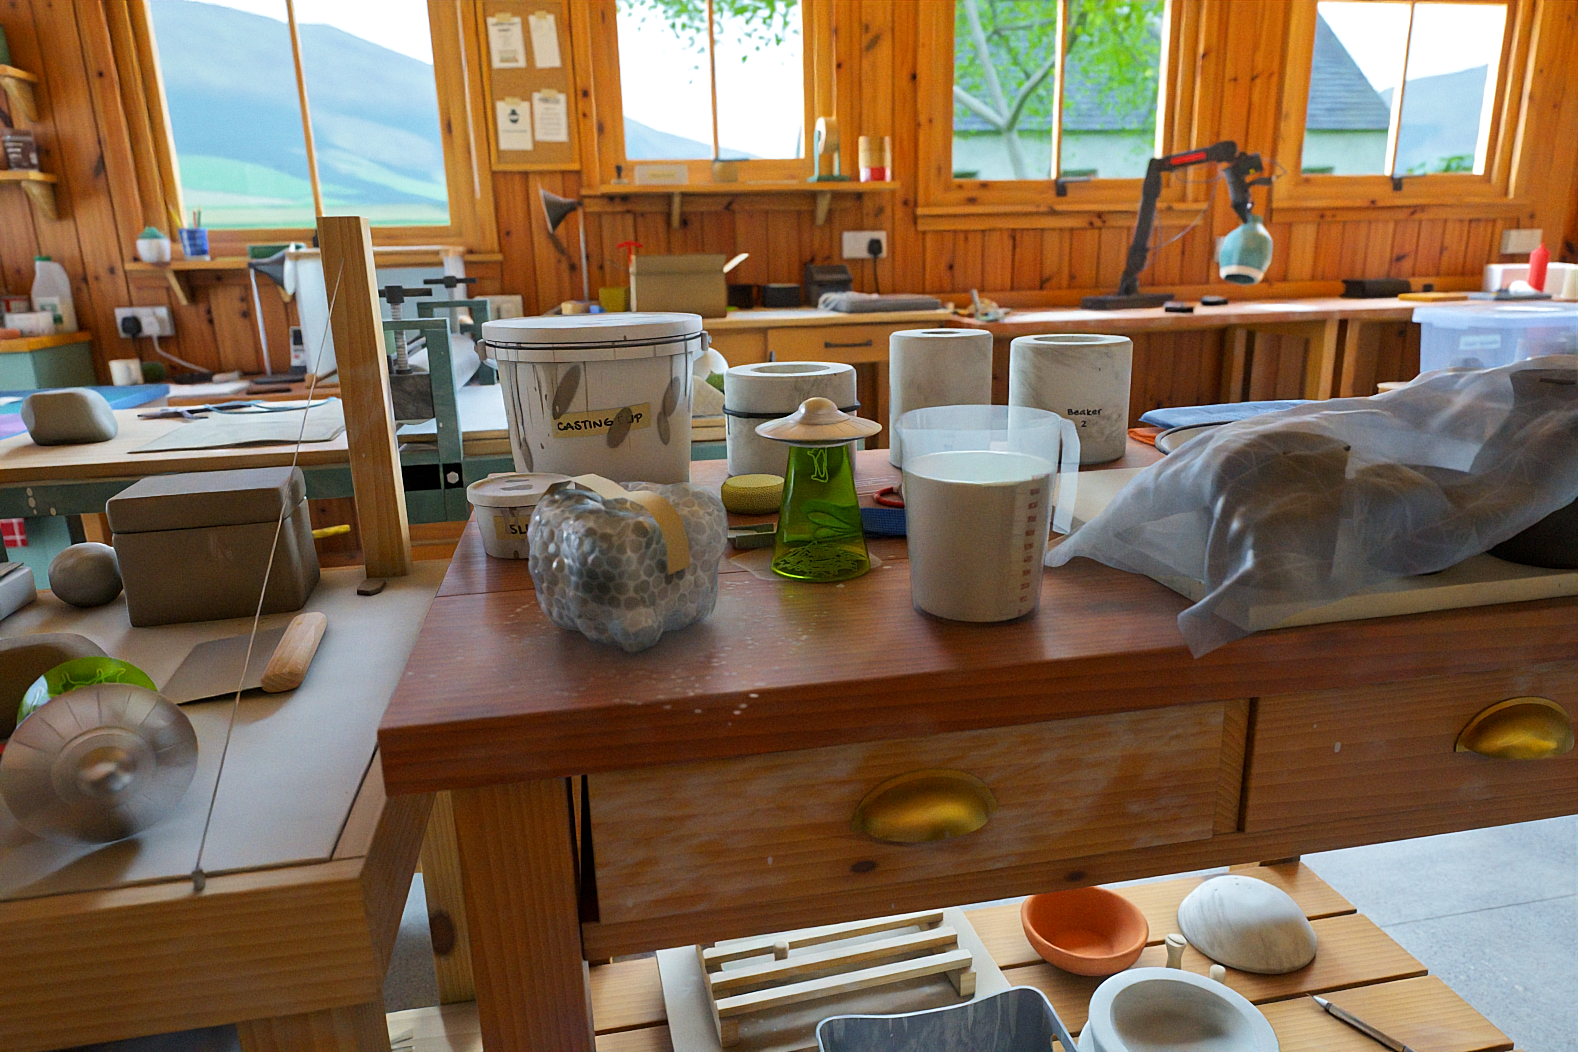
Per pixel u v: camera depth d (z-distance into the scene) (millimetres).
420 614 1033
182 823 659
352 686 863
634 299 2987
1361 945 1339
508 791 638
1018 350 1231
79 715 615
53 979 582
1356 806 779
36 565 3018
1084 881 755
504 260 3400
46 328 3014
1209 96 3709
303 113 3223
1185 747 734
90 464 1273
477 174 3305
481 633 724
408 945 1694
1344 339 3446
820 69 3457
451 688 634
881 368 3673
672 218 3436
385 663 910
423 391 1300
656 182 3273
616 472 1042
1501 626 719
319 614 982
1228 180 3408
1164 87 3736
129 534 993
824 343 3043
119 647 964
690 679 638
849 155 3517
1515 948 1622
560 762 607
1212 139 3765
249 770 725
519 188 3352
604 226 3433
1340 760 765
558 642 704
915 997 1199
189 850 629
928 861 717
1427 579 733
